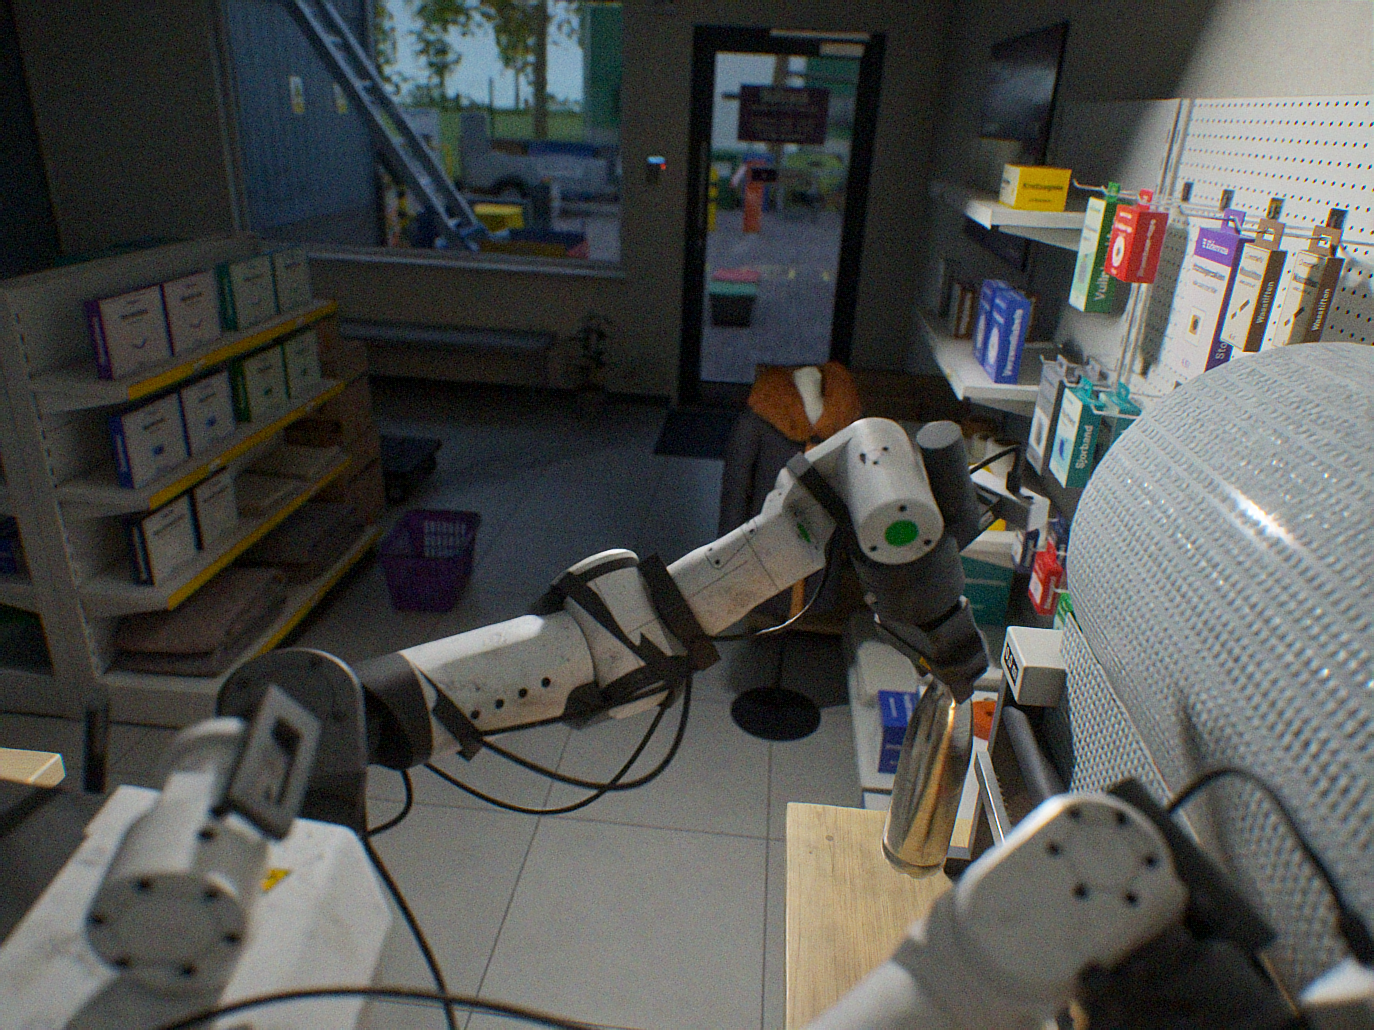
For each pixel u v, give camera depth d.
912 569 0.783
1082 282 1.837
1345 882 0.506
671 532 4.258
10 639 2.942
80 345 2.596
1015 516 0.841
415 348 5.571
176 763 0.484
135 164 5.755
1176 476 0.822
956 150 4.516
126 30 5.468
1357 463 0.674
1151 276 1.613
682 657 0.824
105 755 0.601
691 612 0.809
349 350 3.840
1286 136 1.436
